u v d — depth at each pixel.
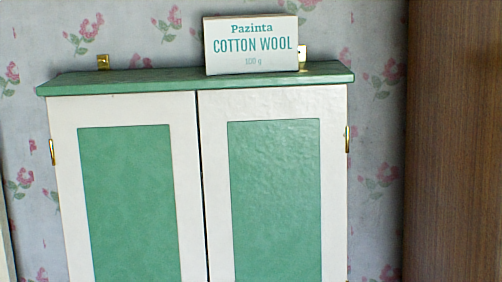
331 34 1.227
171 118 1.098
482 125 0.838
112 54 1.236
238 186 1.129
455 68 0.938
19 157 1.292
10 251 1.248
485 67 0.818
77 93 1.073
